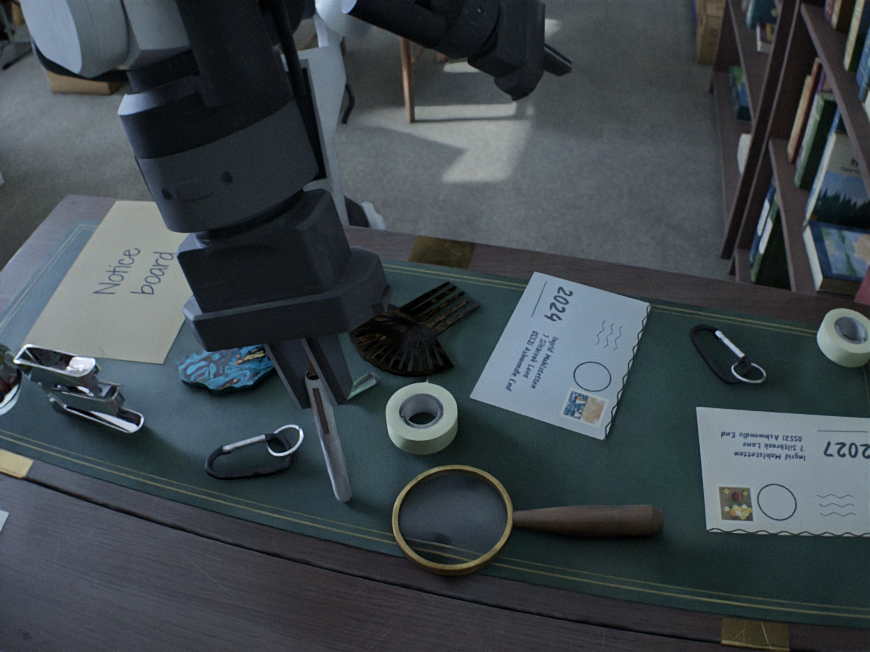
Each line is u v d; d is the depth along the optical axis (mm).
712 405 588
